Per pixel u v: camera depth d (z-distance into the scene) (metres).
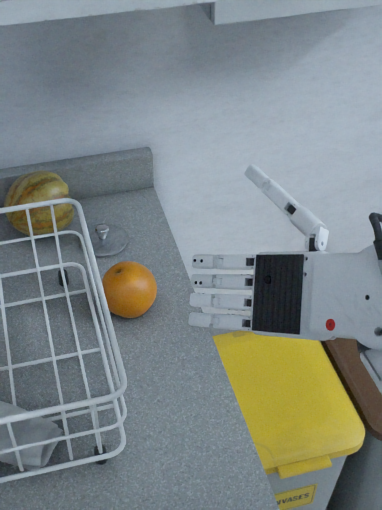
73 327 0.917
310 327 0.619
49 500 0.772
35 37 0.987
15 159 1.098
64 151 1.111
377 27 1.115
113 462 0.805
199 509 0.765
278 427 1.271
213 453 0.814
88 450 0.816
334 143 1.236
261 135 1.187
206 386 0.881
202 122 1.142
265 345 1.406
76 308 0.974
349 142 1.243
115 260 1.042
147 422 0.843
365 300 0.581
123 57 1.039
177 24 1.028
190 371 0.897
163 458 0.809
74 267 1.031
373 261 0.579
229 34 1.059
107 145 1.124
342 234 1.380
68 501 0.771
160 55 1.052
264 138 1.192
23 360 0.909
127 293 0.917
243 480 0.789
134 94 1.080
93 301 0.983
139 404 0.861
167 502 0.771
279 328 0.696
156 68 1.063
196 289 1.373
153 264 1.036
